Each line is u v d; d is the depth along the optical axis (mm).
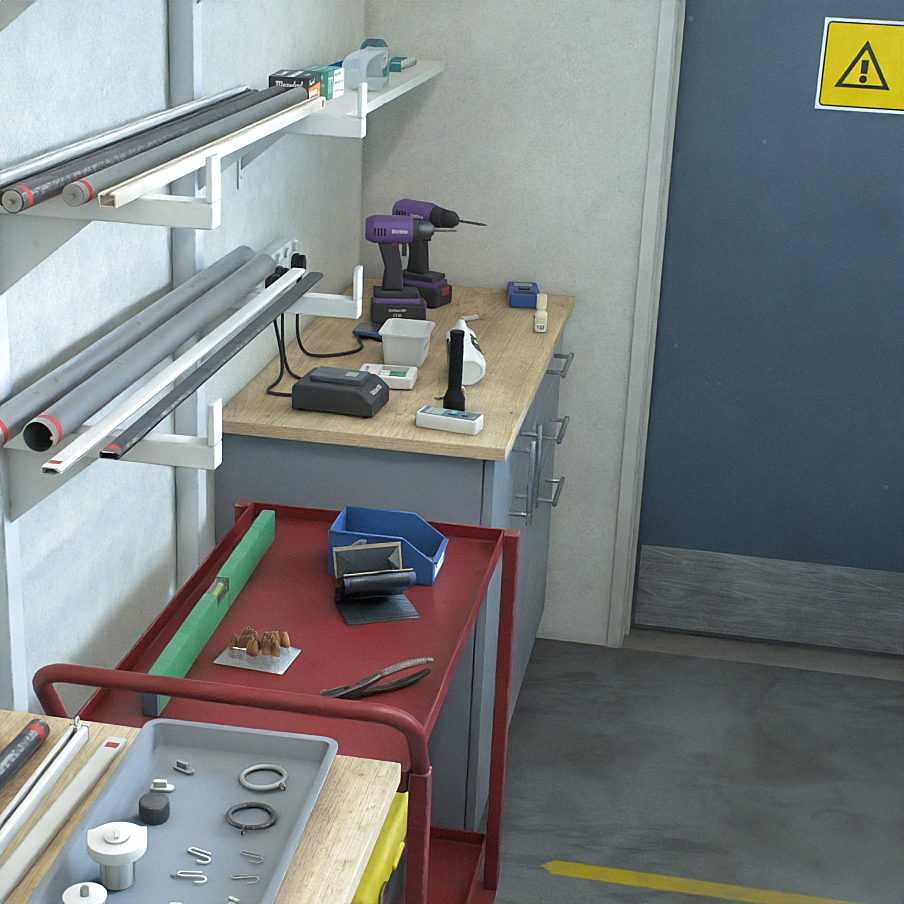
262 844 1558
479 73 3602
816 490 3891
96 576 2313
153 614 2578
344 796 1651
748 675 3889
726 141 3660
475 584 2451
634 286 3696
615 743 3553
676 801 3337
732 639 4073
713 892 3038
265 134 2172
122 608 2433
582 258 3697
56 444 1784
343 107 2768
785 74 3588
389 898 2525
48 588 2144
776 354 3800
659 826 3245
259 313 2514
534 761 3465
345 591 2358
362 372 2855
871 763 3519
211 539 2848
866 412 3806
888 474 3846
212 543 2857
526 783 3378
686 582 4030
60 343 2101
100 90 2147
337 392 2797
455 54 3597
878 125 3588
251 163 2858
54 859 1524
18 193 1621
